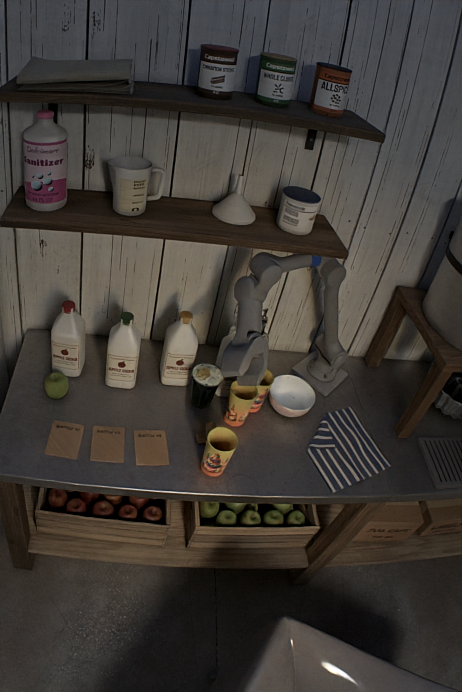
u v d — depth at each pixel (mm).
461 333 1092
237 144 1185
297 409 1368
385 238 1289
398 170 1153
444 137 1063
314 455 1235
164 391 1437
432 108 1026
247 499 1150
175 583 1633
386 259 1331
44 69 992
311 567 1477
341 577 1602
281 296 1464
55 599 1575
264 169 1219
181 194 1294
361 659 793
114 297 1541
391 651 1315
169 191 1296
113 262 1459
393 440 1266
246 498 1147
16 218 1165
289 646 856
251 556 1526
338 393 1431
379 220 1257
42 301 1584
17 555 1581
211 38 1024
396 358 1565
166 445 1272
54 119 1196
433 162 1114
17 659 1380
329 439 1278
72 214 1189
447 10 857
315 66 1026
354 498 1124
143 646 1432
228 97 986
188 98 970
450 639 1297
